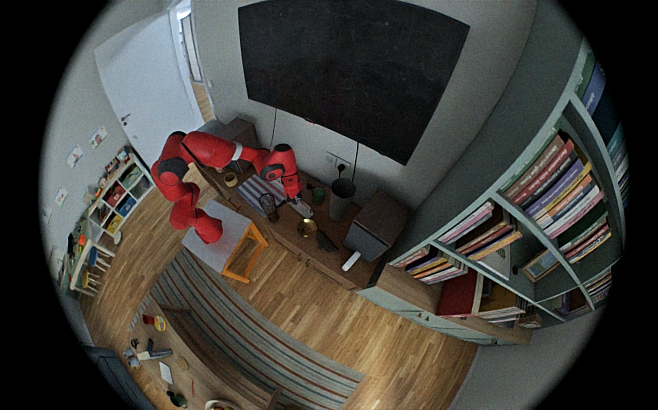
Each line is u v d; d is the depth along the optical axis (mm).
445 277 622
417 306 691
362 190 1042
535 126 160
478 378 577
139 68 762
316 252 897
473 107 417
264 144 1297
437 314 645
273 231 1006
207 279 1156
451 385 692
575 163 108
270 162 670
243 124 1004
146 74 897
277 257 1390
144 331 429
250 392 586
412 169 743
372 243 708
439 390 684
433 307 684
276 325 1061
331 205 904
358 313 1187
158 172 363
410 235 728
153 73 979
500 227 336
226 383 448
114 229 1018
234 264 1291
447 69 342
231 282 1196
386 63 429
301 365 884
